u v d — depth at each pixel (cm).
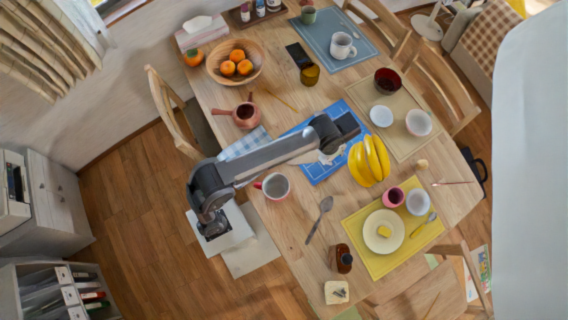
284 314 149.1
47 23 68.8
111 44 104.5
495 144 11.2
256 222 166.0
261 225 165.4
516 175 9.3
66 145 143.6
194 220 93.1
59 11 69.6
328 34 121.8
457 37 174.1
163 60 144.0
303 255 92.2
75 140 146.8
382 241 92.1
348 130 68.2
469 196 97.2
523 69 10.4
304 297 152.4
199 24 116.0
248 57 116.6
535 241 7.7
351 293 87.5
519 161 9.3
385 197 92.0
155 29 121.7
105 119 152.5
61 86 95.8
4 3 58.2
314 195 98.8
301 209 97.3
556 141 8.0
